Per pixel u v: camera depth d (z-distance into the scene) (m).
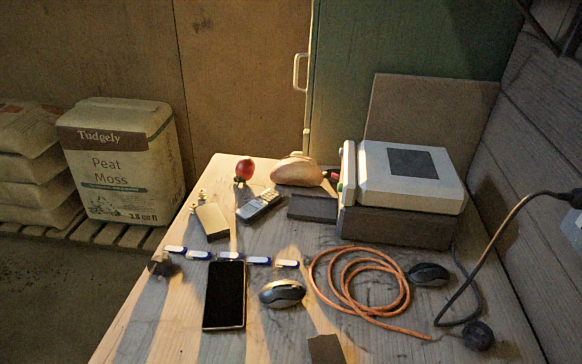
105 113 1.691
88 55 1.865
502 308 0.717
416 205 0.762
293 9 1.612
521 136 0.796
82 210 2.076
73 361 1.453
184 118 2.001
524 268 0.730
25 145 1.658
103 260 1.893
